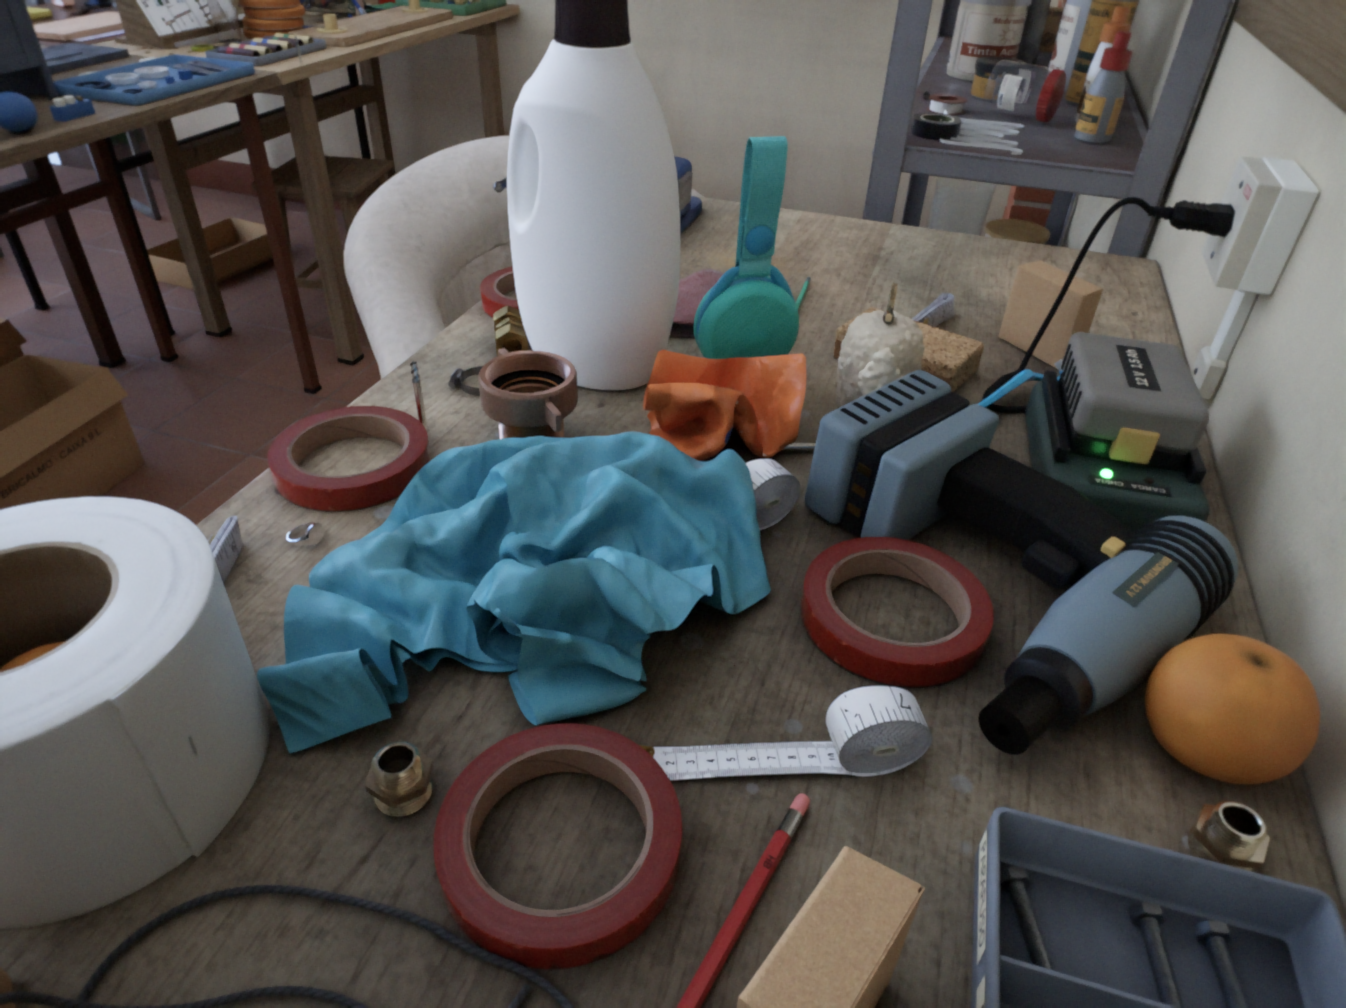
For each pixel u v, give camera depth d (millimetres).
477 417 683
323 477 582
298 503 585
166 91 1771
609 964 353
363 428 651
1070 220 1870
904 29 1012
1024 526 534
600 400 709
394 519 551
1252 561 564
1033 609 527
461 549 504
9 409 2003
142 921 361
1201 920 372
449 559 506
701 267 939
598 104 587
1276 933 367
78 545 387
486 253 1830
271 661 476
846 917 298
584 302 666
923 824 408
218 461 2154
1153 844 403
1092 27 1233
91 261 3114
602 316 669
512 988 345
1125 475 582
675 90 2919
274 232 2157
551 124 598
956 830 406
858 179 2886
